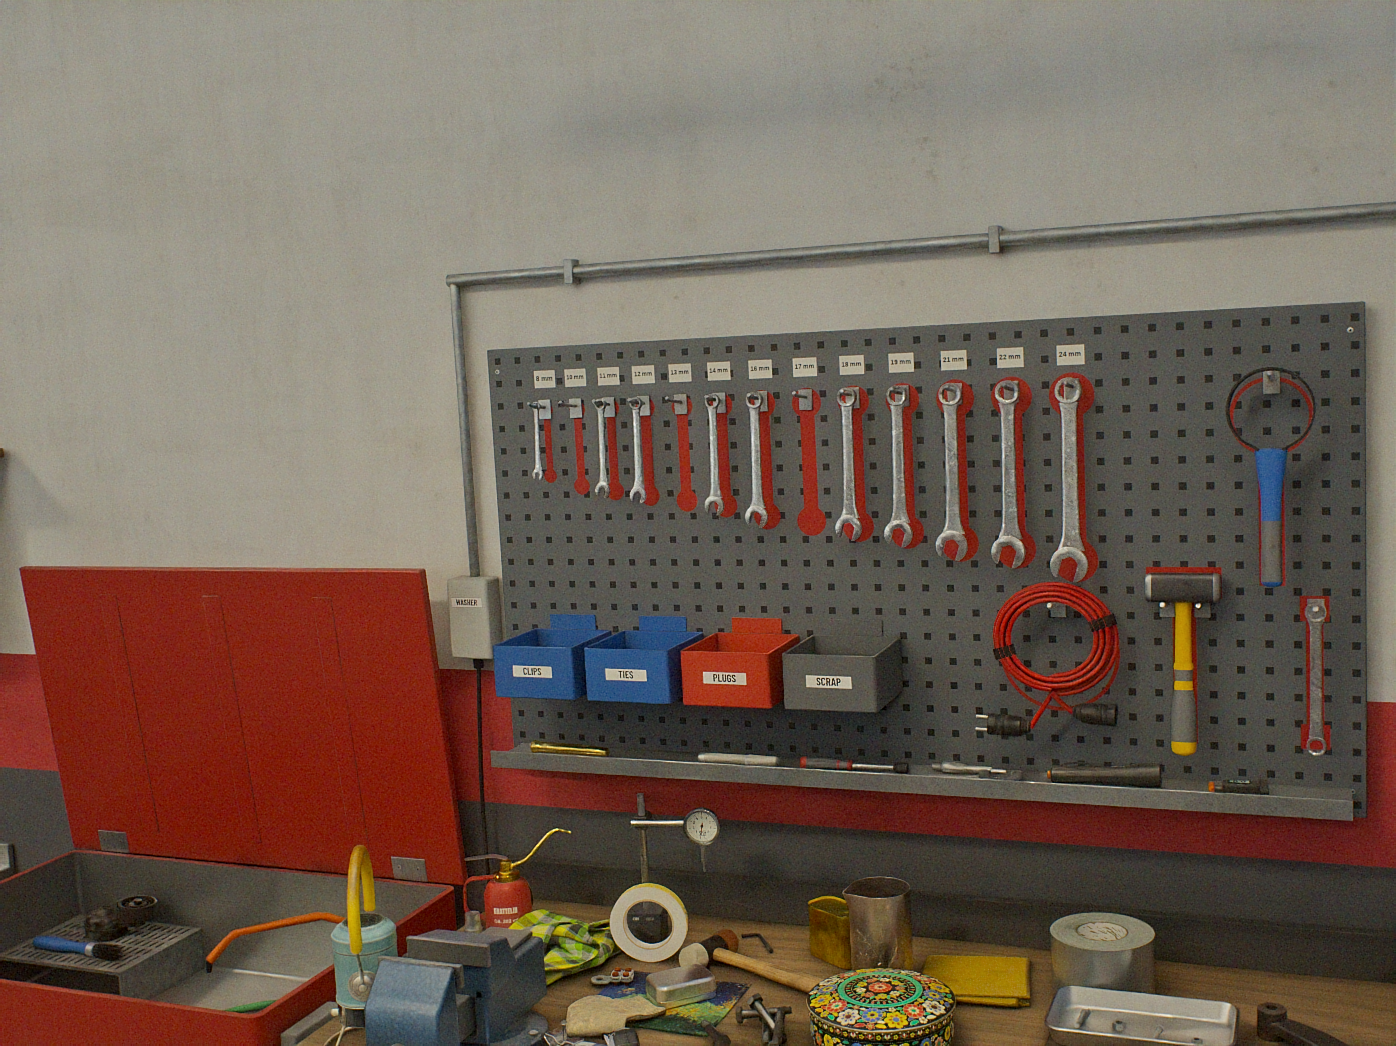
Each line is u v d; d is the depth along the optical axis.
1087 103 2.214
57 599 2.929
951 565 2.339
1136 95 2.188
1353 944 2.192
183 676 2.857
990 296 2.300
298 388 2.789
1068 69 2.218
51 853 3.162
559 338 2.579
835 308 2.393
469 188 2.607
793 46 2.366
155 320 2.891
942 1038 2.015
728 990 2.271
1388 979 2.180
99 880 3.035
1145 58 2.177
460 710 2.745
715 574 2.488
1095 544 2.254
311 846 2.840
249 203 2.779
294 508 2.825
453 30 2.581
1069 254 2.250
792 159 2.389
